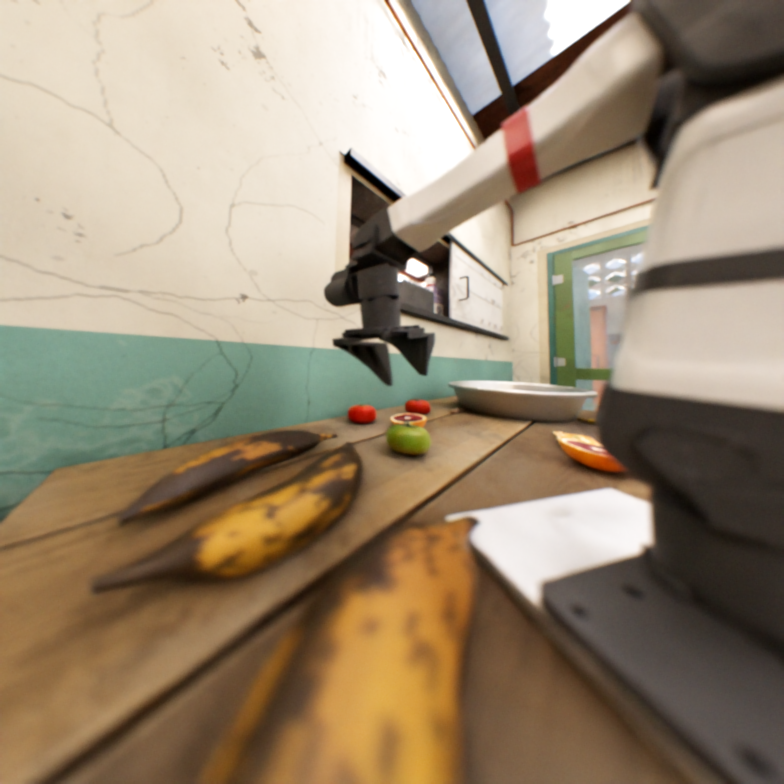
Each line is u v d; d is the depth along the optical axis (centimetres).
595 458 26.6
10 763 7.0
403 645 7.9
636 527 16.8
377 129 68.2
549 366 145.2
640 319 12.5
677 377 10.8
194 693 8.5
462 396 64.6
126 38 32.0
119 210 31.1
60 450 27.2
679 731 7.0
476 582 13.1
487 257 131.1
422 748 6.1
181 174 35.8
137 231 32.3
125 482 23.1
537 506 19.1
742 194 10.3
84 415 28.5
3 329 24.9
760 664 8.5
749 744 6.7
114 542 15.5
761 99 9.7
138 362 32.0
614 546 14.9
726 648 9.0
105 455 29.6
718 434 9.5
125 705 8.2
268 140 45.5
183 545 12.6
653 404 11.2
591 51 13.9
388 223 25.5
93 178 29.6
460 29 89.7
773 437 9.0
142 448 32.0
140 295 32.3
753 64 9.4
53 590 12.2
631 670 8.3
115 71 31.2
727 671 8.3
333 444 35.0
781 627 8.8
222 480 21.4
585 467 28.6
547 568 13.2
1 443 24.6
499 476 25.8
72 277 28.2
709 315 10.7
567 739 7.7
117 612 11.2
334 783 5.2
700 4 10.3
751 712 7.3
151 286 33.1
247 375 41.6
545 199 152.0
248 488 22.4
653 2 11.3
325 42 55.8
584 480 25.3
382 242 26.1
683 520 11.0
